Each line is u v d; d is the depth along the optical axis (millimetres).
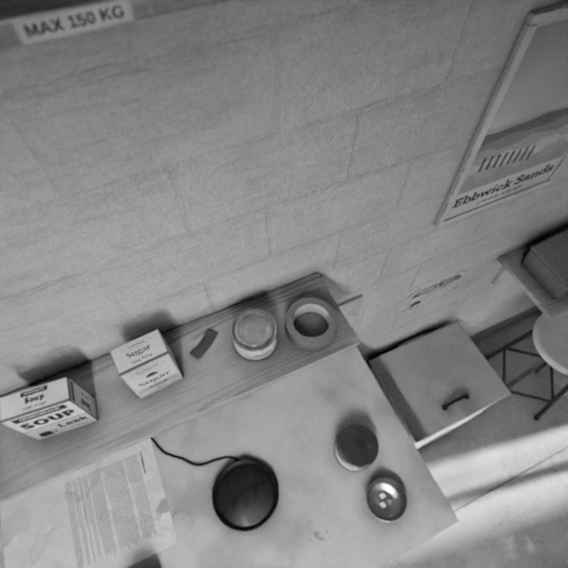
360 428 1235
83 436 829
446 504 1209
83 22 357
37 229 592
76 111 489
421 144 808
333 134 690
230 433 1301
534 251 1393
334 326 911
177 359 909
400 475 1246
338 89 623
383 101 680
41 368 857
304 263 970
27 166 515
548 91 831
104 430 835
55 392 739
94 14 355
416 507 1204
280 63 550
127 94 498
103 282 735
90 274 706
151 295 821
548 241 1408
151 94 510
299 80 583
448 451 2144
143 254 722
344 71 602
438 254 1255
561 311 1385
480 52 685
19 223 573
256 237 818
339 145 716
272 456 1269
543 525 1983
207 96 543
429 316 1707
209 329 944
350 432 1229
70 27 355
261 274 930
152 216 664
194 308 923
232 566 1131
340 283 1130
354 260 1061
